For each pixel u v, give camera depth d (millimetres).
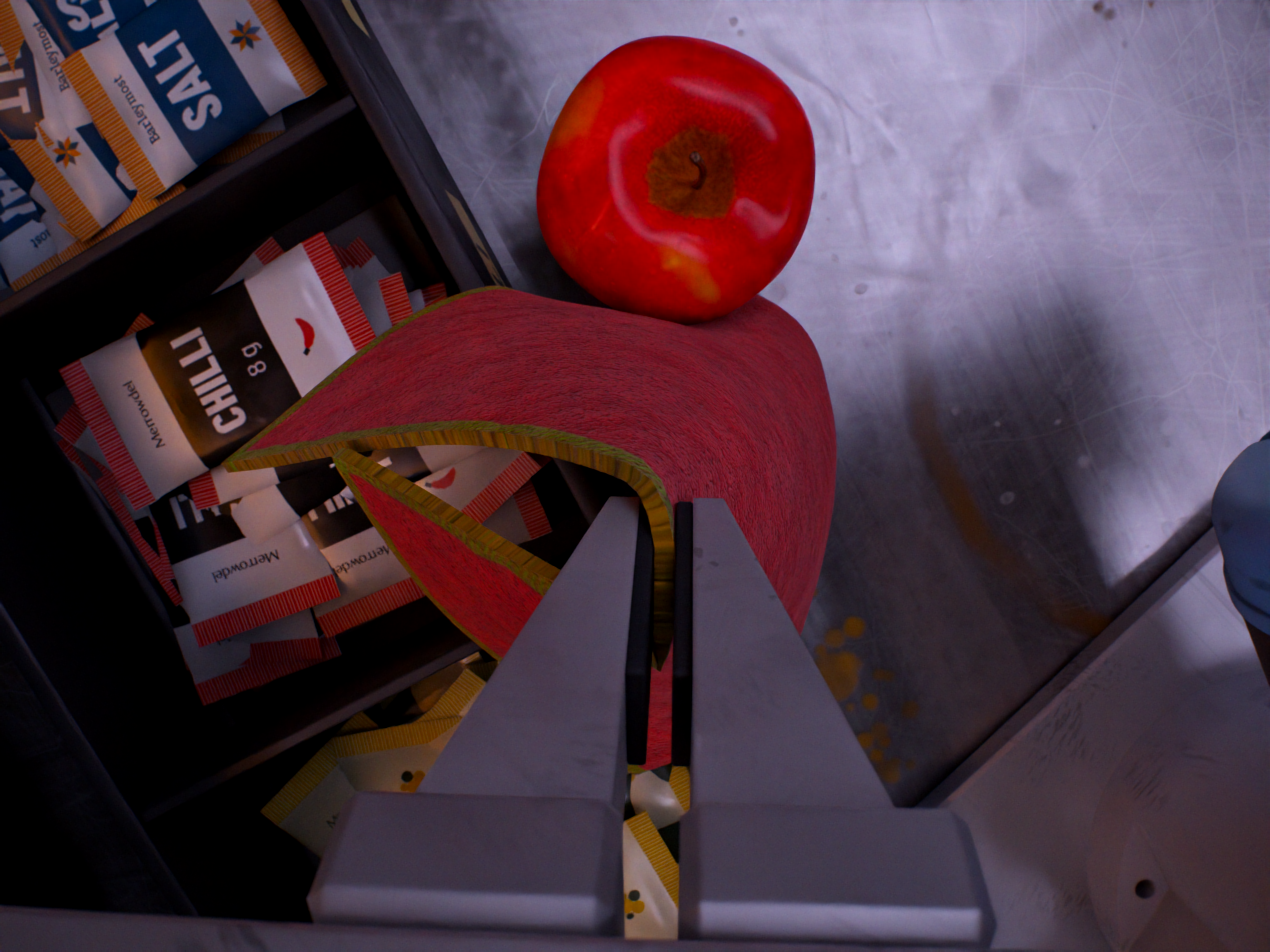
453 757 86
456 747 88
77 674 281
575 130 246
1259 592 163
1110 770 326
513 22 310
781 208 253
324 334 282
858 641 335
